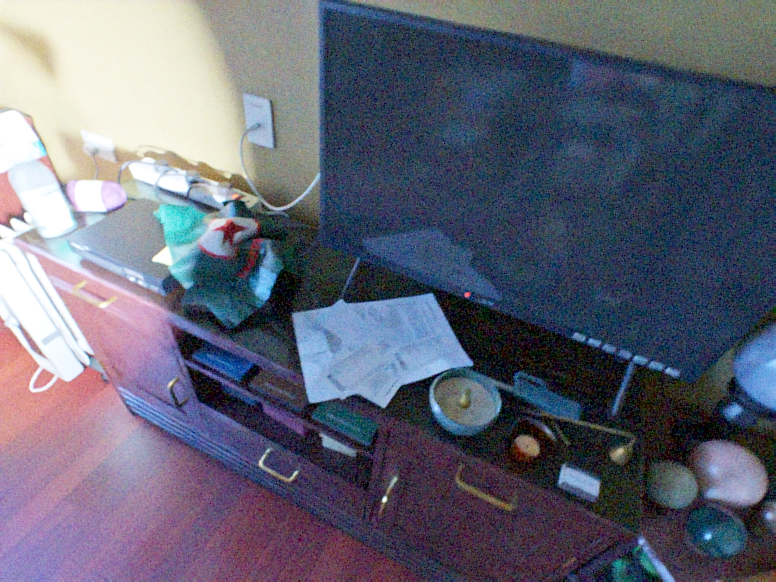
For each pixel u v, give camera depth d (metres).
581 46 0.659
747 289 0.590
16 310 1.227
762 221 0.534
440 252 0.783
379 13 0.583
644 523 0.763
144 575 1.170
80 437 1.430
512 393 0.748
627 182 0.575
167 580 1.166
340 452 1.056
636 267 0.640
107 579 1.156
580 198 0.615
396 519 1.027
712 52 0.599
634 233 0.611
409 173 0.712
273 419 1.104
